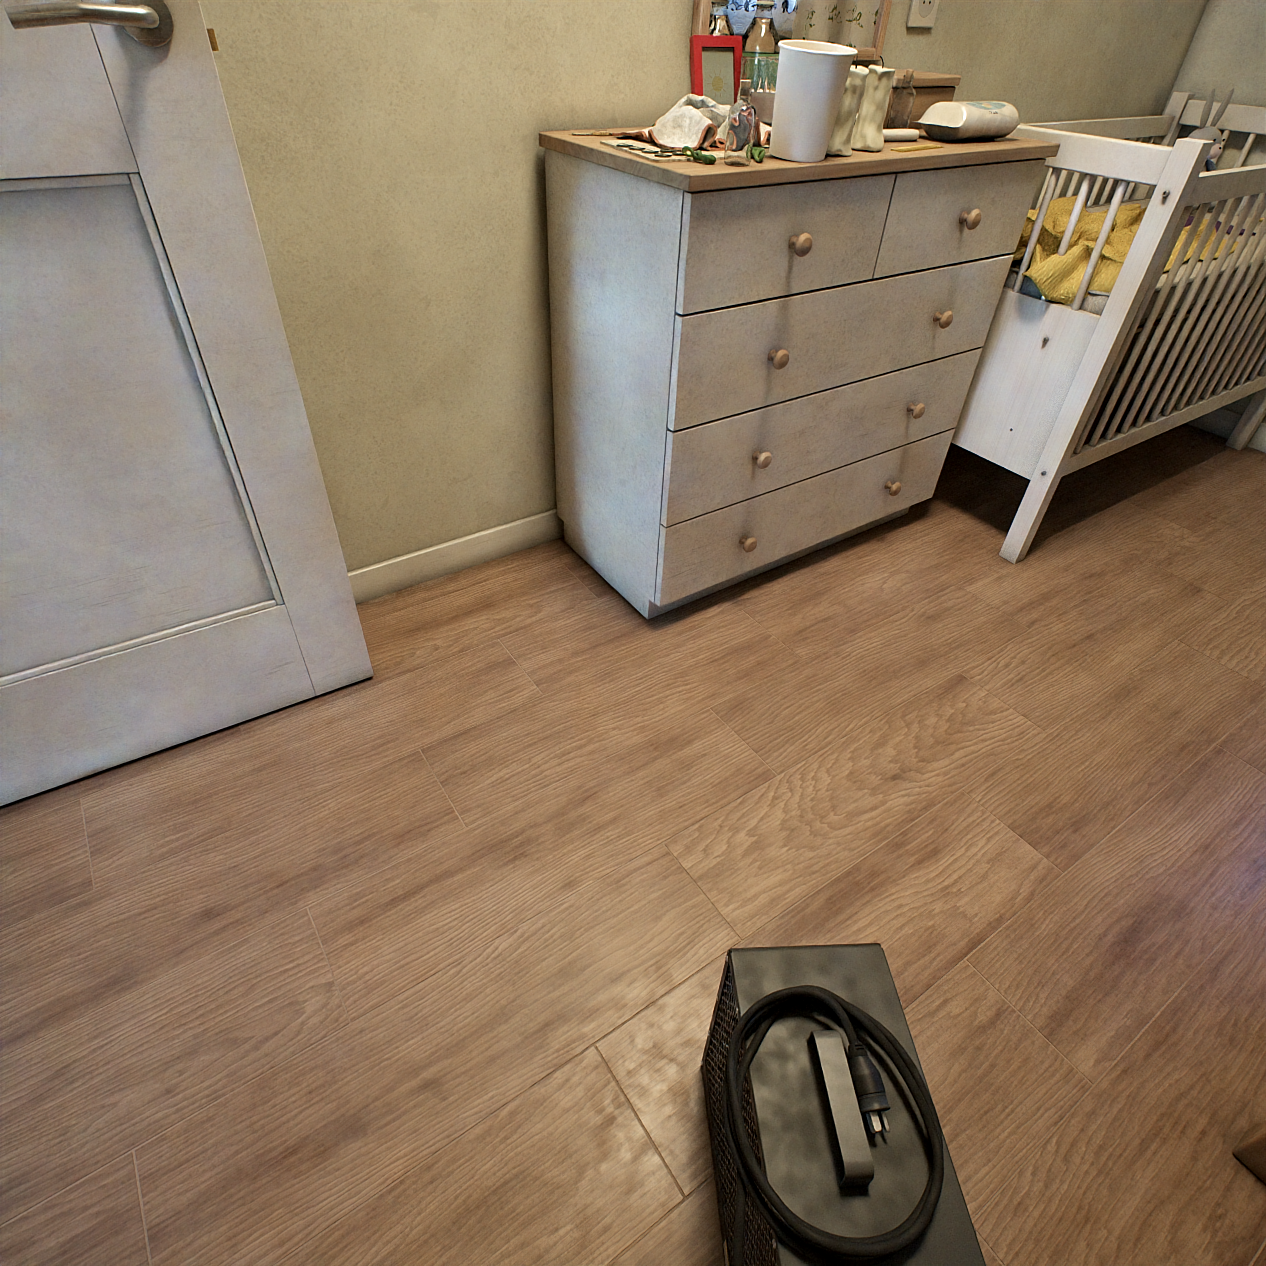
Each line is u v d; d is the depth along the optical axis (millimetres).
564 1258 797
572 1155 869
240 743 1320
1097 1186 864
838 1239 566
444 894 1114
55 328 900
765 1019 697
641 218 1165
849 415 1548
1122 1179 870
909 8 1597
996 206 1445
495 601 1654
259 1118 885
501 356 1509
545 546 1827
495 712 1399
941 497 2083
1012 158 1379
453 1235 809
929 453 1809
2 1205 814
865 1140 608
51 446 966
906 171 1273
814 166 1138
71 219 853
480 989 1009
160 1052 936
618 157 1143
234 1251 792
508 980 1020
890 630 1627
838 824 1235
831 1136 633
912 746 1372
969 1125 907
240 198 916
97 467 1007
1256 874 1191
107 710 1198
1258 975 1063
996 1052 972
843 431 1566
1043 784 1315
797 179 1134
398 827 1200
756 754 1344
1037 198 2196
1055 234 1620
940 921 1109
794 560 1819
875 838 1216
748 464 1453
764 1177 588
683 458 1343
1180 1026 1005
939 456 1843
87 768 1237
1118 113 2190
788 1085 663
